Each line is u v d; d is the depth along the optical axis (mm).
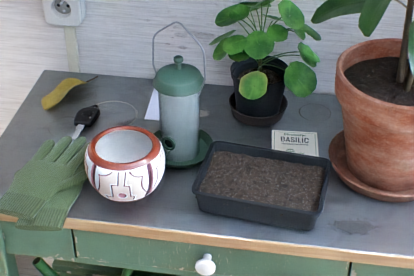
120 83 1417
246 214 1085
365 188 1121
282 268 1120
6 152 1236
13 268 1251
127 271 1314
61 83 1399
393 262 1045
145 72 1452
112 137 1156
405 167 1100
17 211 1083
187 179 1178
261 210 1069
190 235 1080
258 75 1200
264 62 1271
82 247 1167
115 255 1165
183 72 1134
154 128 1294
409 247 1051
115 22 1396
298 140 1261
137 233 1096
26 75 1505
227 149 1182
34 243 1185
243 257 1120
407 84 1084
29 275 1882
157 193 1149
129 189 1076
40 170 1164
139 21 1386
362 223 1093
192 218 1102
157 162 1087
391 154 1083
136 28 1396
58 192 1128
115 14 1386
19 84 1522
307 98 1374
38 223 1076
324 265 1102
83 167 1185
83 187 1161
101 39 1424
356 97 1047
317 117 1322
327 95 1383
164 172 1192
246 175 1130
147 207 1122
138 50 1424
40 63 1481
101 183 1077
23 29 1440
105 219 1100
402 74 1103
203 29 1373
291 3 1198
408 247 1051
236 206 1078
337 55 1359
